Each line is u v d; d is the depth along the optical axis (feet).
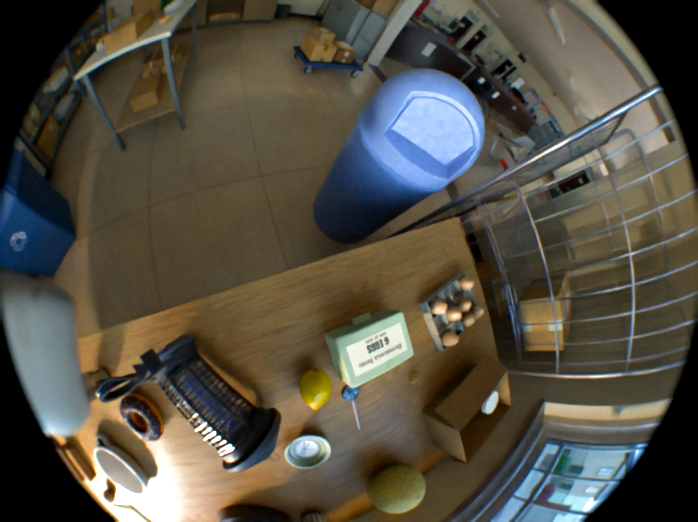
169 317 0.897
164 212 3.010
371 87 6.495
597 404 0.639
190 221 3.223
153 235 2.838
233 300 1.091
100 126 2.177
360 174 2.433
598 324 1.536
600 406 0.584
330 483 0.938
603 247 2.379
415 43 7.314
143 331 0.793
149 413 0.579
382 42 5.958
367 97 6.166
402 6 4.016
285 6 5.581
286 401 1.050
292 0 5.391
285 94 4.805
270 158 4.180
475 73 9.965
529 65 16.110
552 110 17.250
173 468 0.534
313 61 4.936
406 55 8.218
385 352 1.151
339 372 1.183
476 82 7.000
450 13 12.109
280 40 5.519
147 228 2.796
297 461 0.899
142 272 2.613
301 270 1.301
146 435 0.493
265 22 5.559
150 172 2.955
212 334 0.990
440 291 1.623
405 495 0.739
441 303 1.468
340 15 5.080
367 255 1.517
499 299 3.061
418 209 5.567
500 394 1.400
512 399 1.671
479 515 0.540
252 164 3.980
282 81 4.901
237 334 1.052
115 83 2.287
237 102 4.146
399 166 2.002
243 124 4.089
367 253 1.521
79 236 1.872
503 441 1.171
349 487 0.967
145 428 0.522
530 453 0.941
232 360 0.998
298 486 0.851
